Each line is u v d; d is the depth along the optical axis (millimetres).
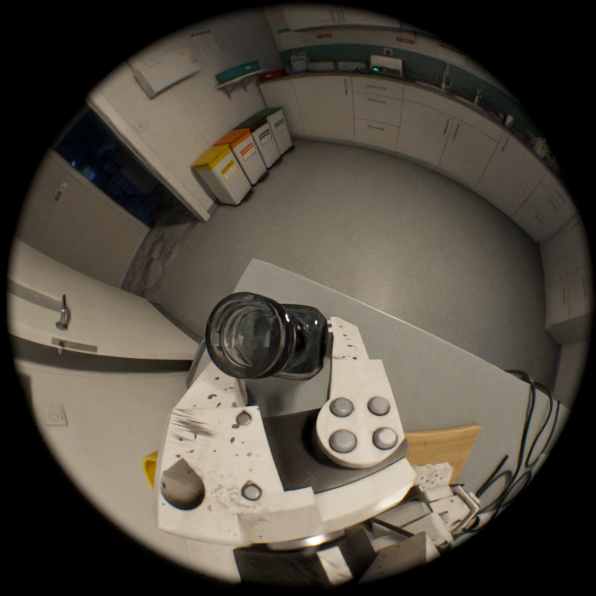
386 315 168
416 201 1166
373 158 1380
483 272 904
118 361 529
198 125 862
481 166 741
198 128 884
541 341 545
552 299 470
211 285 1309
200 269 1380
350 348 79
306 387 164
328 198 1316
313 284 191
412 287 1014
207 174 1109
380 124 1038
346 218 1233
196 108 724
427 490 77
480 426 95
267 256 1271
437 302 952
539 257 699
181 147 883
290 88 937
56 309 208
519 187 530
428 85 506
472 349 807
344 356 73
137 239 1724
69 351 271
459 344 845
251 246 1325
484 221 985
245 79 791
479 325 831
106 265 1387
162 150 763
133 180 1851
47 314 142
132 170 1713
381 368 52
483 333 807
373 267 1099
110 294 717
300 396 163
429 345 150
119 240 1462
